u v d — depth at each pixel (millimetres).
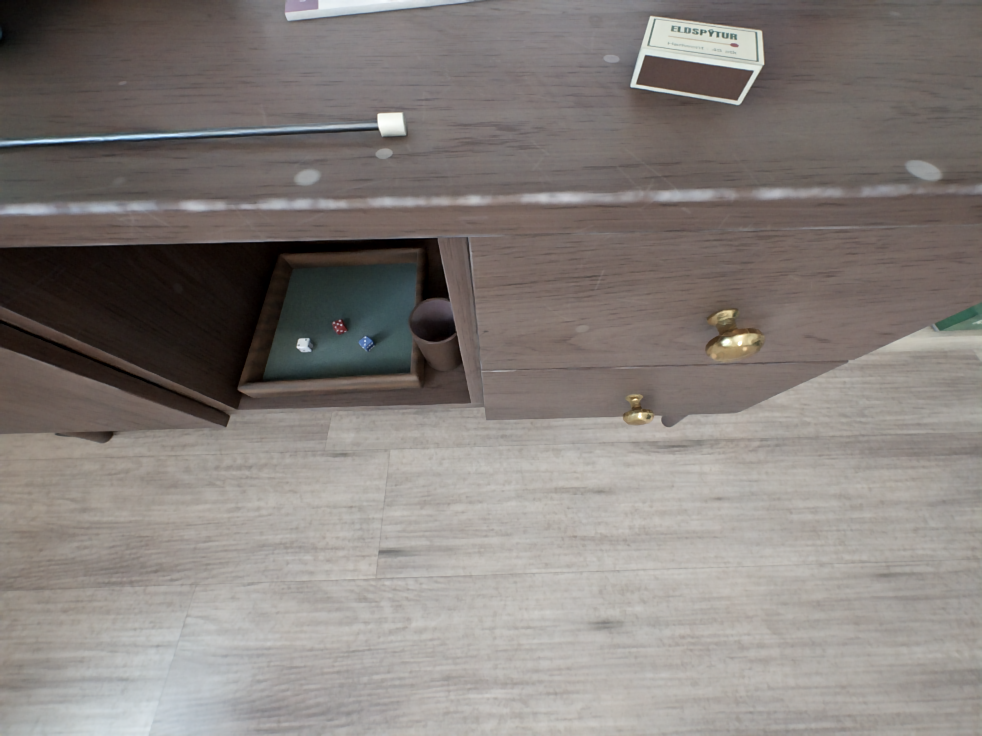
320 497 546
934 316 243
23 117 160
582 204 137
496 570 500
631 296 211
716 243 172
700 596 485
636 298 213
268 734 421
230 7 216
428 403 453
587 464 569
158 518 533
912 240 174
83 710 432
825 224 150
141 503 543
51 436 593
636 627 469
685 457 573
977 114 159
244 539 519
